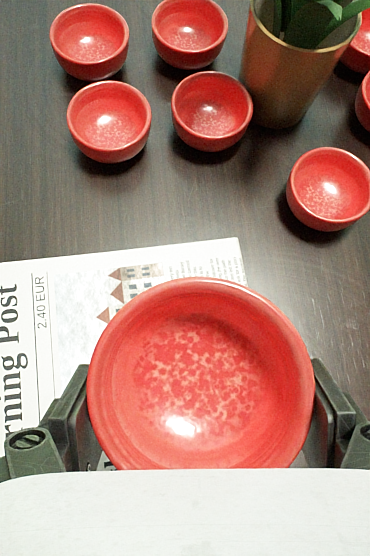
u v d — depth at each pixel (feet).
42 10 1.526
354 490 0.292
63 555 0.244
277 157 1.405
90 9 1.398
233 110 1.391
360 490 0.292
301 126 1.447
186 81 1.327
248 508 0.274
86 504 0.286
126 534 0.256
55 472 0.361
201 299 0.532
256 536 0.250
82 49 1.451
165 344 0.561
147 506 0.280
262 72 1.236
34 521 0.274
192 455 0.535
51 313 1.182
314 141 1.432
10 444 0.410
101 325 1.182
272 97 1.297
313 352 1.220
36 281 1.205
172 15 1.467
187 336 0.562
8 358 1.138
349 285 1.287
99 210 1.309
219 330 0.558
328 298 1.271
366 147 1.438
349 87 1.509
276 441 0.489
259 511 0.271
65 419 0.424
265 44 1.153
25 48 1.472
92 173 1.345
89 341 1.167
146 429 0.541
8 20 1.503
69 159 1.354
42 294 1.195
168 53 1.387
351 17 1.093
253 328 0.538
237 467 0.503
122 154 1.264
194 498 0.286
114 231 1.291
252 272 1.280
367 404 1.186
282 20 1.248
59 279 1.212
